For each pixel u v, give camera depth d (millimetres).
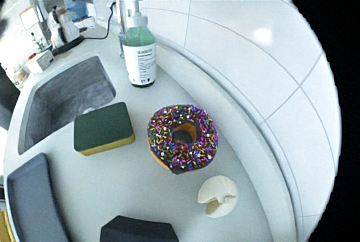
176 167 126
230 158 161
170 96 225
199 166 119
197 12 108
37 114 337
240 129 137
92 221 126
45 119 388
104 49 365
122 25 220
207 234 109
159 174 159
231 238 97
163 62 249
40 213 118
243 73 111
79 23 794
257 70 88
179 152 124
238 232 99
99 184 154
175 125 152
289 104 61
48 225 109
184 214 129
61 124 427
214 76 165
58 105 485
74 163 169
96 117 170
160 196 144
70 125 205
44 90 386
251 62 90
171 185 151
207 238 106
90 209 135
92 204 139
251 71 97
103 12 513
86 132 159
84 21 805
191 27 141
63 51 427
